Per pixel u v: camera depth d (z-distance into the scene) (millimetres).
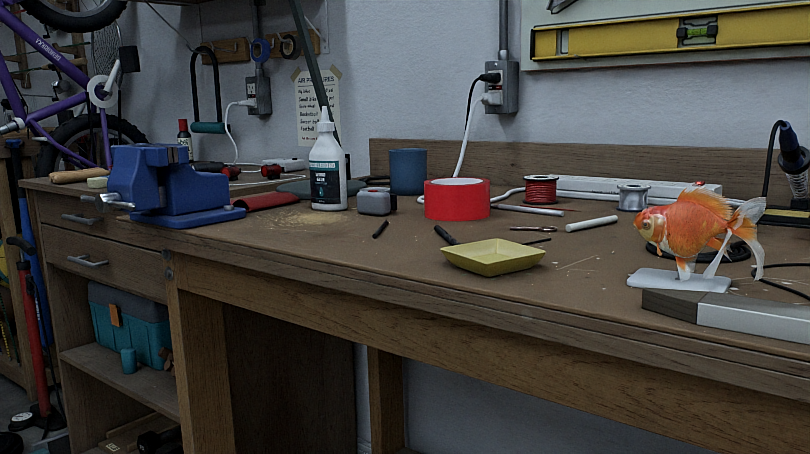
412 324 784
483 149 1377
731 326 517
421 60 1484
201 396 1193
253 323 1515
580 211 1044
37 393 2288
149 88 2254
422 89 1496
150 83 2244
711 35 1060
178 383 1185
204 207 1062
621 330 558
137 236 1084
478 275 697
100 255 1552
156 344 1664
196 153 2137
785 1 998
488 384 1522
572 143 1255
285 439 1631
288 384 1619
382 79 1568
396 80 1541
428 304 695
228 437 1250
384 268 736
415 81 1505
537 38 1258
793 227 883
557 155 1269
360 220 1023
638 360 553
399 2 1495
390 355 1600
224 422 1239
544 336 609
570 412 1392
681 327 529
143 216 1050
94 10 2080
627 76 1191
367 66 1592
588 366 641
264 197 1158
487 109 1340
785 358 480
